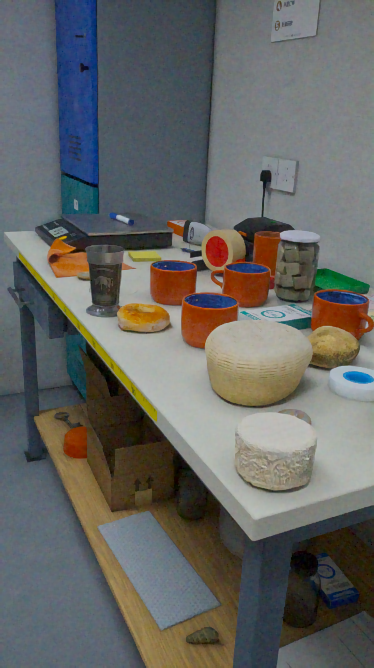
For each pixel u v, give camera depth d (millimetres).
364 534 1553
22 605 1473
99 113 1871
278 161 1693
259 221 1579
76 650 1358
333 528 680
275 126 1700
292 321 1089
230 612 1269
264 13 1686
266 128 1742
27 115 2193
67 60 2040
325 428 756
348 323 1025
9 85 2133
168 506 1599
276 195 1735
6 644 1365
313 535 669
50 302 1450
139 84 1895
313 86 1529
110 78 1850
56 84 2200
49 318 1429
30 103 2183
